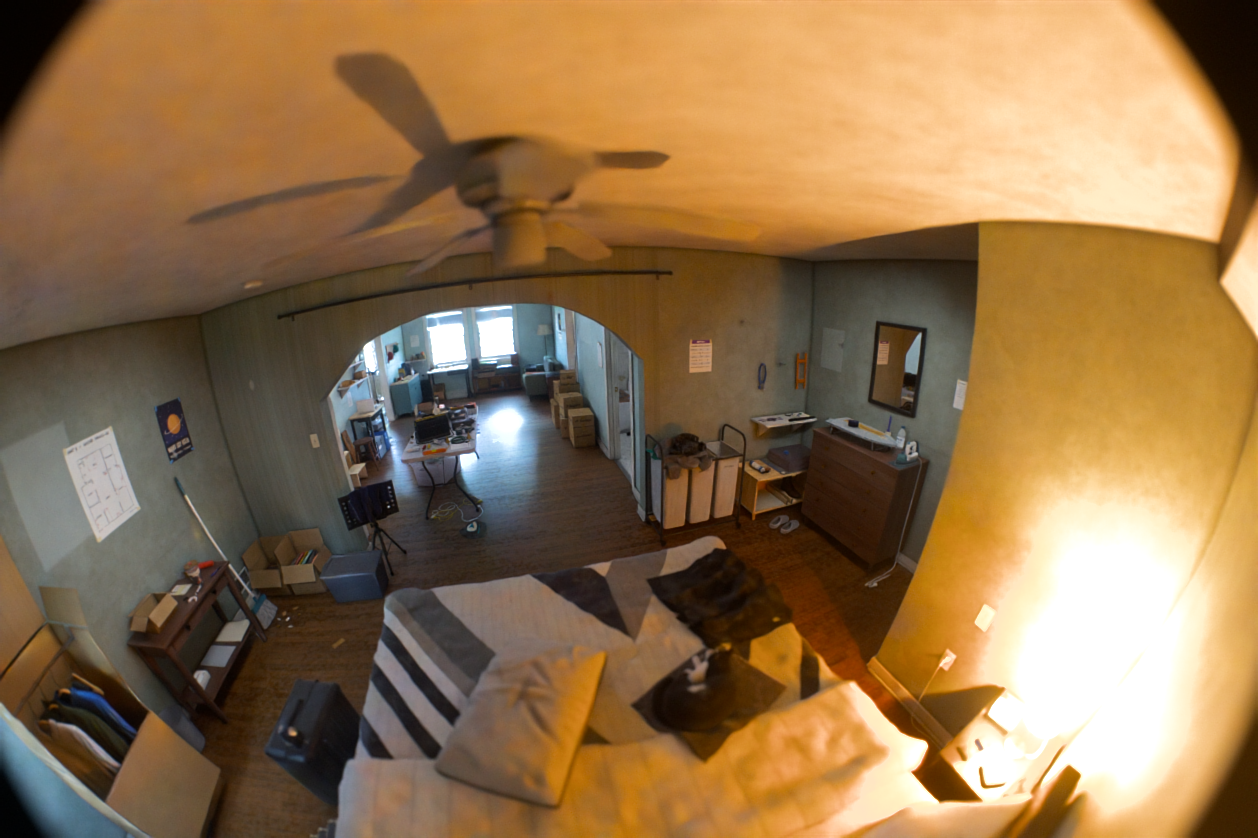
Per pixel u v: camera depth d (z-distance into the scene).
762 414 3.678
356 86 0.393
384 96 0.453
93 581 0.793
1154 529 0.470
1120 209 0.372
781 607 1.698
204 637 1.616
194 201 0.496
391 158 0.728
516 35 0.370
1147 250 0.379
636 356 3.268
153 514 1.395
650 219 0.928
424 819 0.795
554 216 1.682
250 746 1.211
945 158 0.617
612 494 4.234
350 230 1.274
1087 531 0.739
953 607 1.347
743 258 3.087
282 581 2.444
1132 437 0.563
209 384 2.105
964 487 1.308
